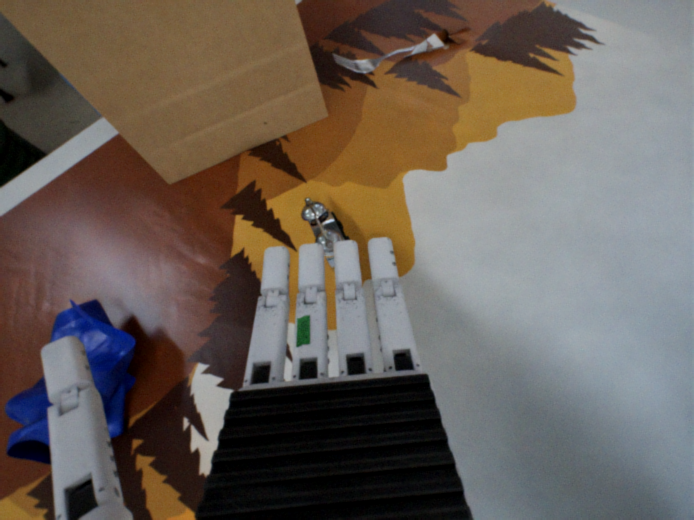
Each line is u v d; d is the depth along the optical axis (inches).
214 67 13.23
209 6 11.68
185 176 16.55
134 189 16.87
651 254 11.62
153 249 15.11
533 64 16.14
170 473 11.13
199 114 14.45
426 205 13.84
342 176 15.14
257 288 13.47
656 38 15.60
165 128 14.39
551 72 15.75
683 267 11.28
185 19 11.70
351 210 14.31
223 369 12.31
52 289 15.07
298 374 5.44
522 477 9.62
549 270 11.94
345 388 4.69
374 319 12.20
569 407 10.14
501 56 16.69
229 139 15.87
